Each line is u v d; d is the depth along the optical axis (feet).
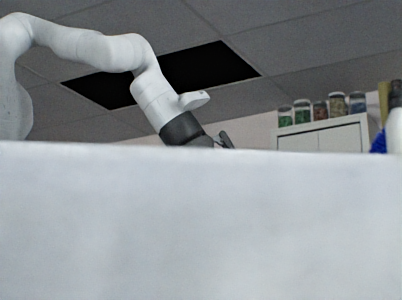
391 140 2.284
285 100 15.053
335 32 12.094
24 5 11.195
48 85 14.289
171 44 12.579
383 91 13.440
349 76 13.845
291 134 14.048
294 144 13.859
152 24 11.867
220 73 13.785
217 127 16.236
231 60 13.228
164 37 12.321
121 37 4.214
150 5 11.259
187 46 12.645
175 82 14.200
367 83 14.160
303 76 13.869
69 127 16.652
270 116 15.612
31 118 5.268
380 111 13.431
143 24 11.865
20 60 13.154
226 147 4.237
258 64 13.362
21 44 4.738
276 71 13.657
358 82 14.118
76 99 15.007
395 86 13.236
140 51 4.278
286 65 13.394
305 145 13.731
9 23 4.701
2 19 4.741
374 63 13.260
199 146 4.177
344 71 13.624
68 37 4.429
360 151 13.108
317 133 13.676
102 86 14.382
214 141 4.243
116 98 14.991
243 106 15.386
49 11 11.401
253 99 15.007
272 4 11.216
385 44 12.494
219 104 15.279
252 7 11.315
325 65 13.366
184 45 12.608
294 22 11.778
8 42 4.653
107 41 4.186
